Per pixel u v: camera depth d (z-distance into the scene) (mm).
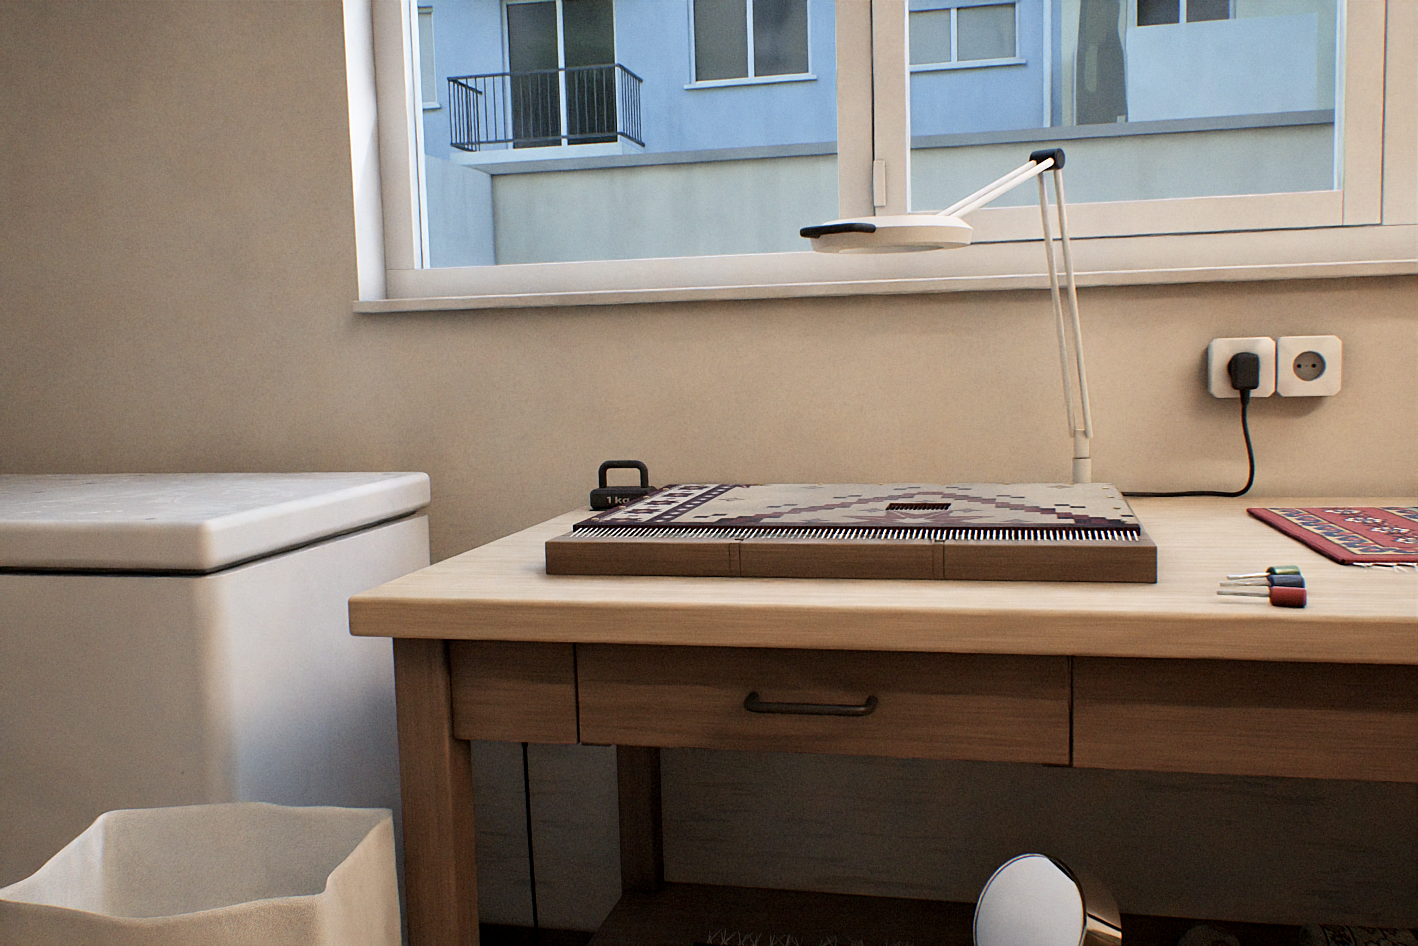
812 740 1185
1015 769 1947
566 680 1237
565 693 1238
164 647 1473
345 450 2148
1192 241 1904
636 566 1302
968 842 1974
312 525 1654
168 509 1570
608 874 2116
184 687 1472
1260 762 1099
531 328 2052
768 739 1194
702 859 2076
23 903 1085
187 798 1486
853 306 1932
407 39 2167
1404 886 1837
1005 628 1095
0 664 1527
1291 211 1864
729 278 2067
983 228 1964
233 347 2176
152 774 1494
